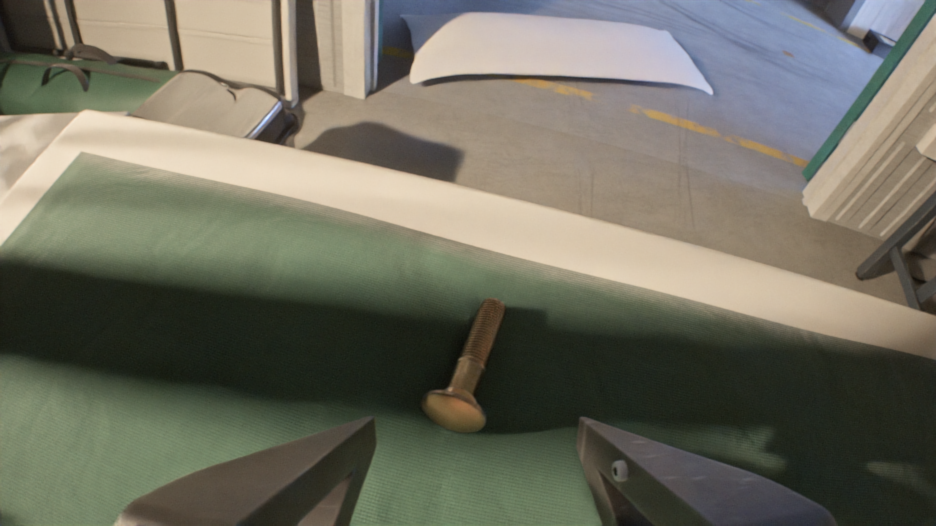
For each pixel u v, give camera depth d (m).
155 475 0.153
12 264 0.188
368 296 0.208
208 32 1.267
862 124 1.230
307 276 0.209
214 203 0.224
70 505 0.140
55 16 1.268
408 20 1.655
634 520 0.107
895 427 0.203
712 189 1.443
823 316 0.239
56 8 1.247
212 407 0.171
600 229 0.250
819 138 1.754
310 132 1.341
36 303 0.180
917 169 1.212
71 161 0.230
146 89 1.090
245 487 0.080
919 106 1.070
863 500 0.180
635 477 0.097
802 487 0.182
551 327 0.211
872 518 0.175
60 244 0.198
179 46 1.312
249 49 1.297
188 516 0.066
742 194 1.454
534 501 0.169
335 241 0.221
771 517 0.066
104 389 0.167
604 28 1.642
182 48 1.316
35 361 0.166
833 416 0.203
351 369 0.188
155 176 0.229
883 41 2.465
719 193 1.437
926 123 1.104
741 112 1.744
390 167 1.300
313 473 0.096
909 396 0.214
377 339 0.197
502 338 0.205
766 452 0.189
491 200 0.251
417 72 1.479
